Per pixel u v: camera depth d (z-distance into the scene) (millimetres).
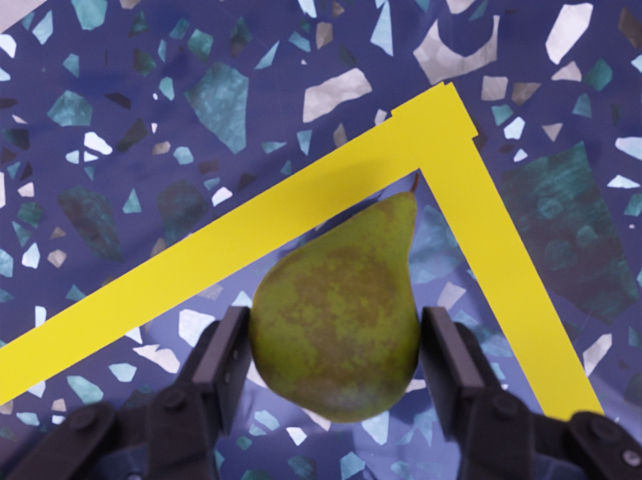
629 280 213
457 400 87
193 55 208
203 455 64
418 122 207
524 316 219
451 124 206
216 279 225
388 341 96
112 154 218
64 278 230
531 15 197
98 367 237
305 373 96
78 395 241
